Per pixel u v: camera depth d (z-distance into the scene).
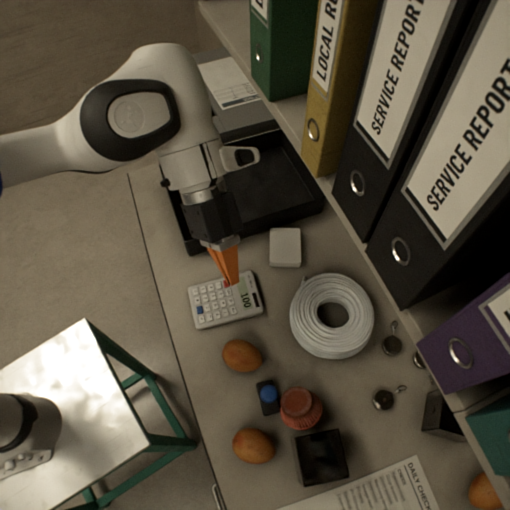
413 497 0.554
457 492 0.554
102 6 1.701
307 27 0.385
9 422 0.620
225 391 0.661
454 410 0.281
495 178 0.169
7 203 2.080
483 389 0.274
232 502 0.564
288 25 0.375
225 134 1.045
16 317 1.697
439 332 0.257
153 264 0.801
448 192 0.206
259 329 0.721
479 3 0.141
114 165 0.393
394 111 0.232
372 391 0.652
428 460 0.584
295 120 0.442
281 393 0.656
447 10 0.160
